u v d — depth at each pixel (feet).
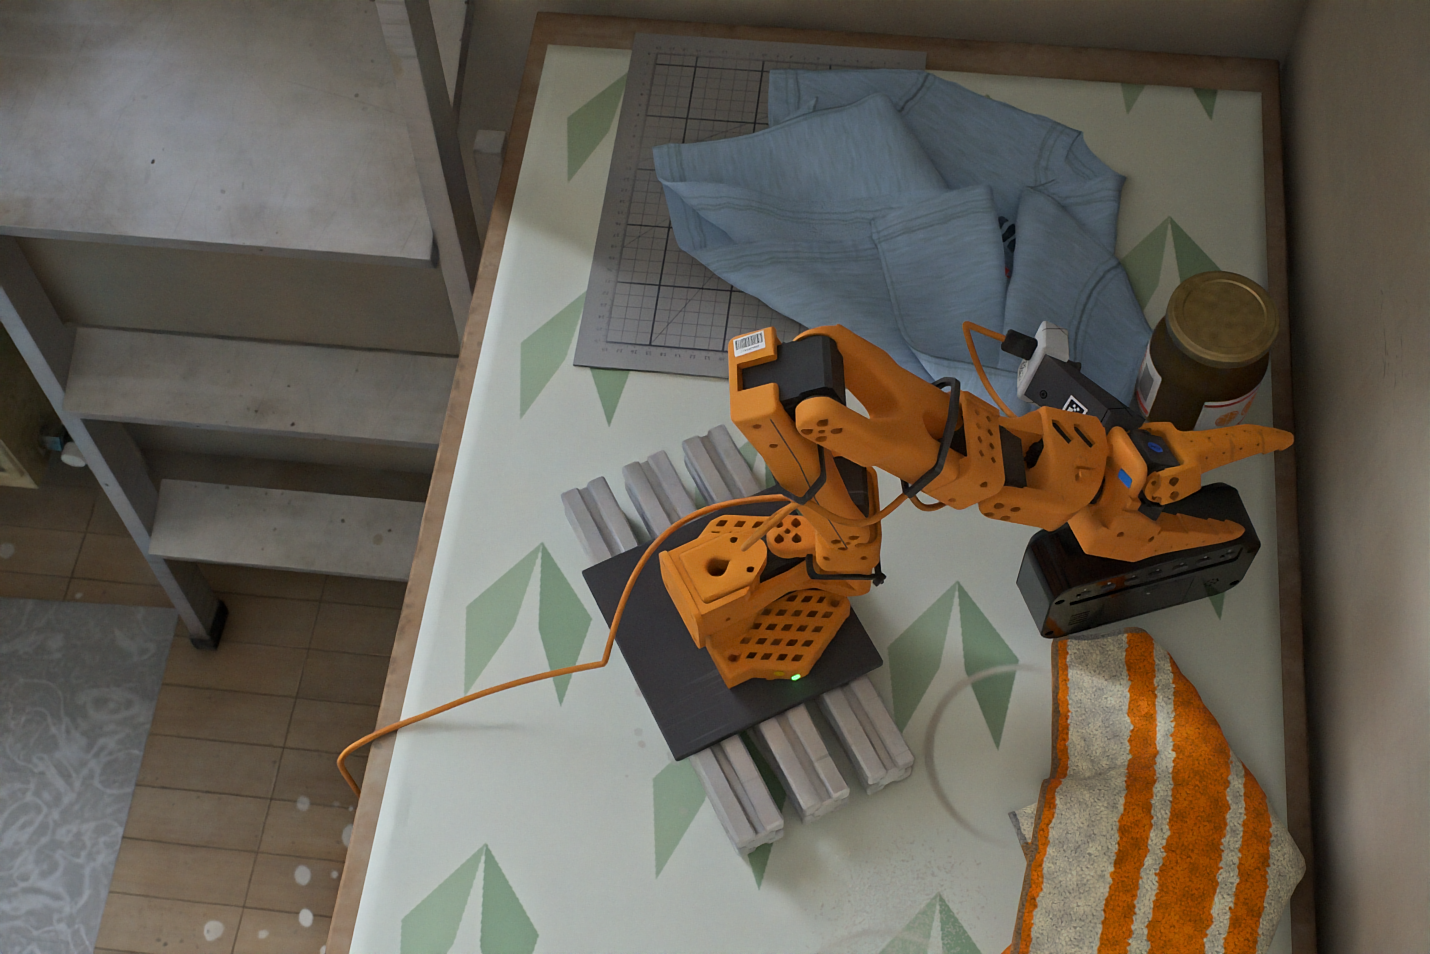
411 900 3.239
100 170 4.296
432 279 5.522
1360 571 3.205
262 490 5.711
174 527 5.705
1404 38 3.235
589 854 3.269
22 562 6.591
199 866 6.002
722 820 3.252
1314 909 3.176
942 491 2.864
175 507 5.719
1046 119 4.054
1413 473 2.947
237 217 4.245
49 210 4.283
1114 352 3.736
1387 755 2.949
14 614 6.486
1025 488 2.920
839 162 3.964
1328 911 3.212
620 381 3.767
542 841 3.284
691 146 4.040
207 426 4.989
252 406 4.958
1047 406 3.121
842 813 3.290
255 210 4.246
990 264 3.772
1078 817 3.163
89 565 6.575
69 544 6.621
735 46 4.199
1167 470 2.959
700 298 3.852
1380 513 3.114
